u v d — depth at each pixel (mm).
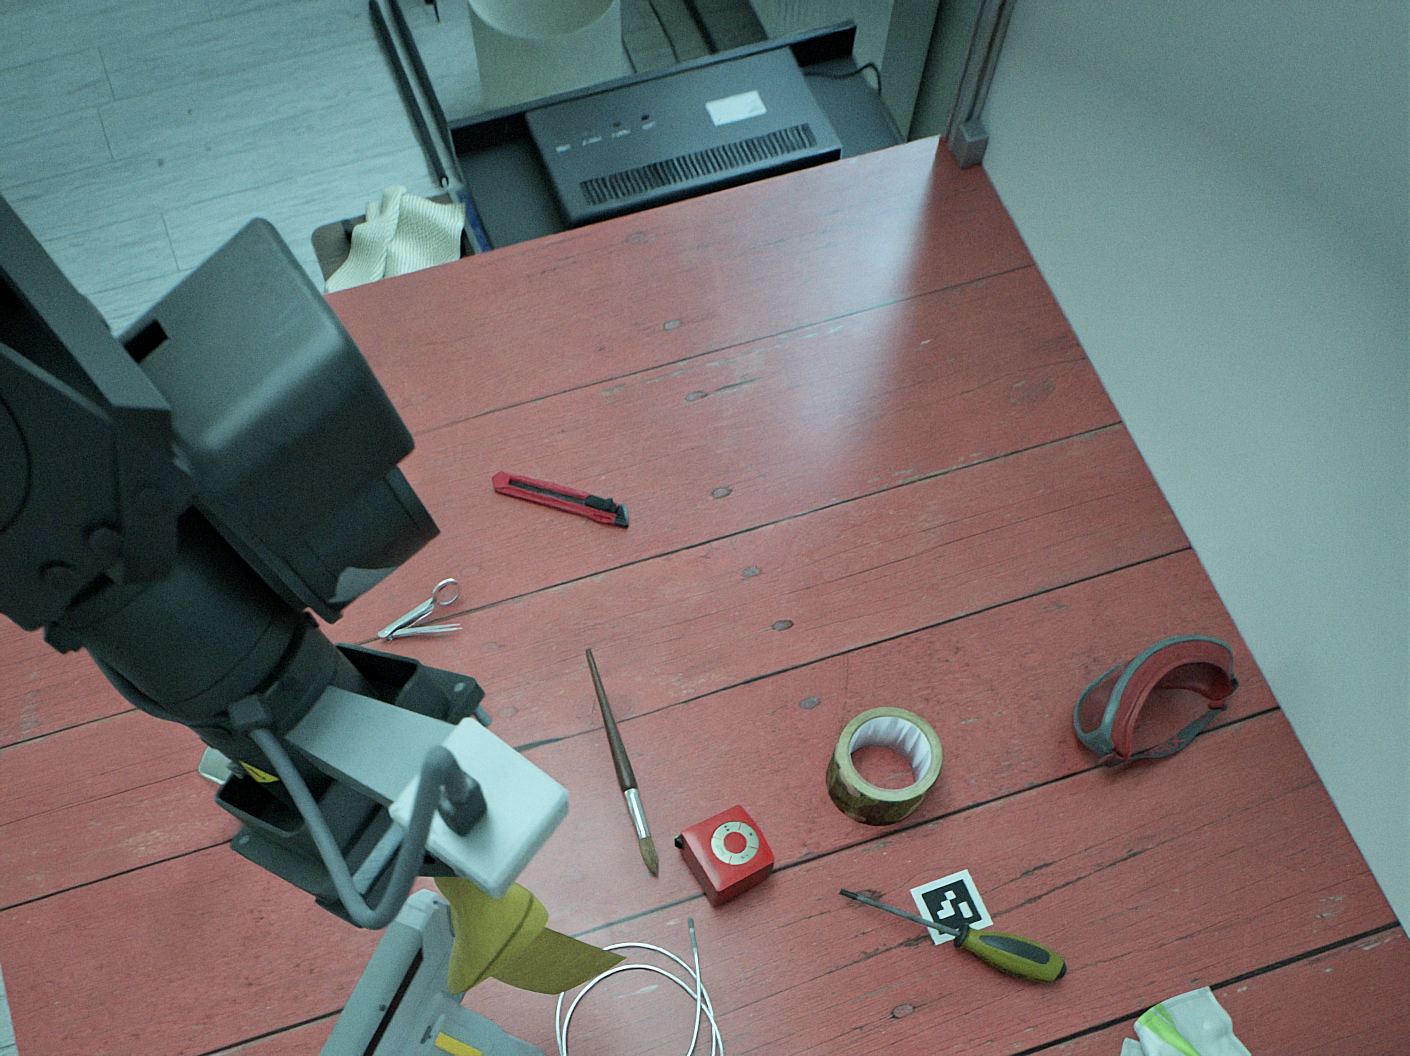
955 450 860
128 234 1845
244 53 1955
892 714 743
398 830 304
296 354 189
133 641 227
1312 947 756
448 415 864
